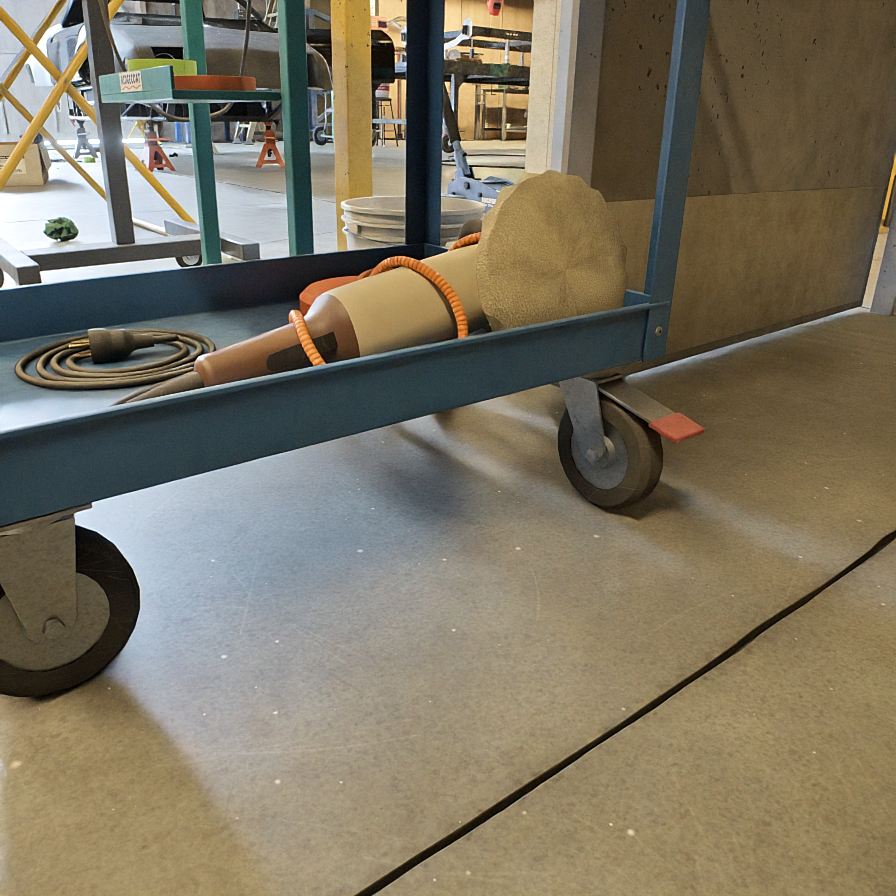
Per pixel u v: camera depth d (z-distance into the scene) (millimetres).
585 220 701
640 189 1058
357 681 553
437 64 946
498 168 6168
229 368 602
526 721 519
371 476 866
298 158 1026
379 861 417
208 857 415
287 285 944
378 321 652
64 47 5737
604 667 572
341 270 984
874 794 461
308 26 11220
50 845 417
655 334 757
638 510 804
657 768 482
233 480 849
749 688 552
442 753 491
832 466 917
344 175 1585
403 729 510
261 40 5101
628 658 582
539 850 425
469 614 631
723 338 1340
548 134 2369
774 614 637
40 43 6692
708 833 436
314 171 5445
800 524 782
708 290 1255
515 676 561
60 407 604
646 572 694
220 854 417
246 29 1392
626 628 617
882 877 407
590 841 431
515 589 666
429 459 912
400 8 12725
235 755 485
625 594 661
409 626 614
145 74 980
